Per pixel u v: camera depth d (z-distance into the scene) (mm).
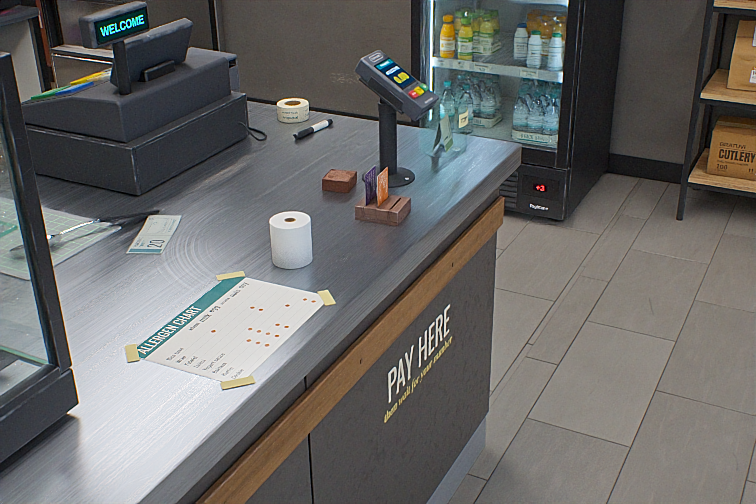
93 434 1233
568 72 3554
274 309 1515
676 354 3023
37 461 1185
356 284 1588
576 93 3638
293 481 1584
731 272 3513
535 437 2654
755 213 3981
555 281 3472
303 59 4951
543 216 3872
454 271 2045
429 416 2134
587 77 3719
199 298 1551
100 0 4367
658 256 3640
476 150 2150
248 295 1558
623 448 2606
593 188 4248
